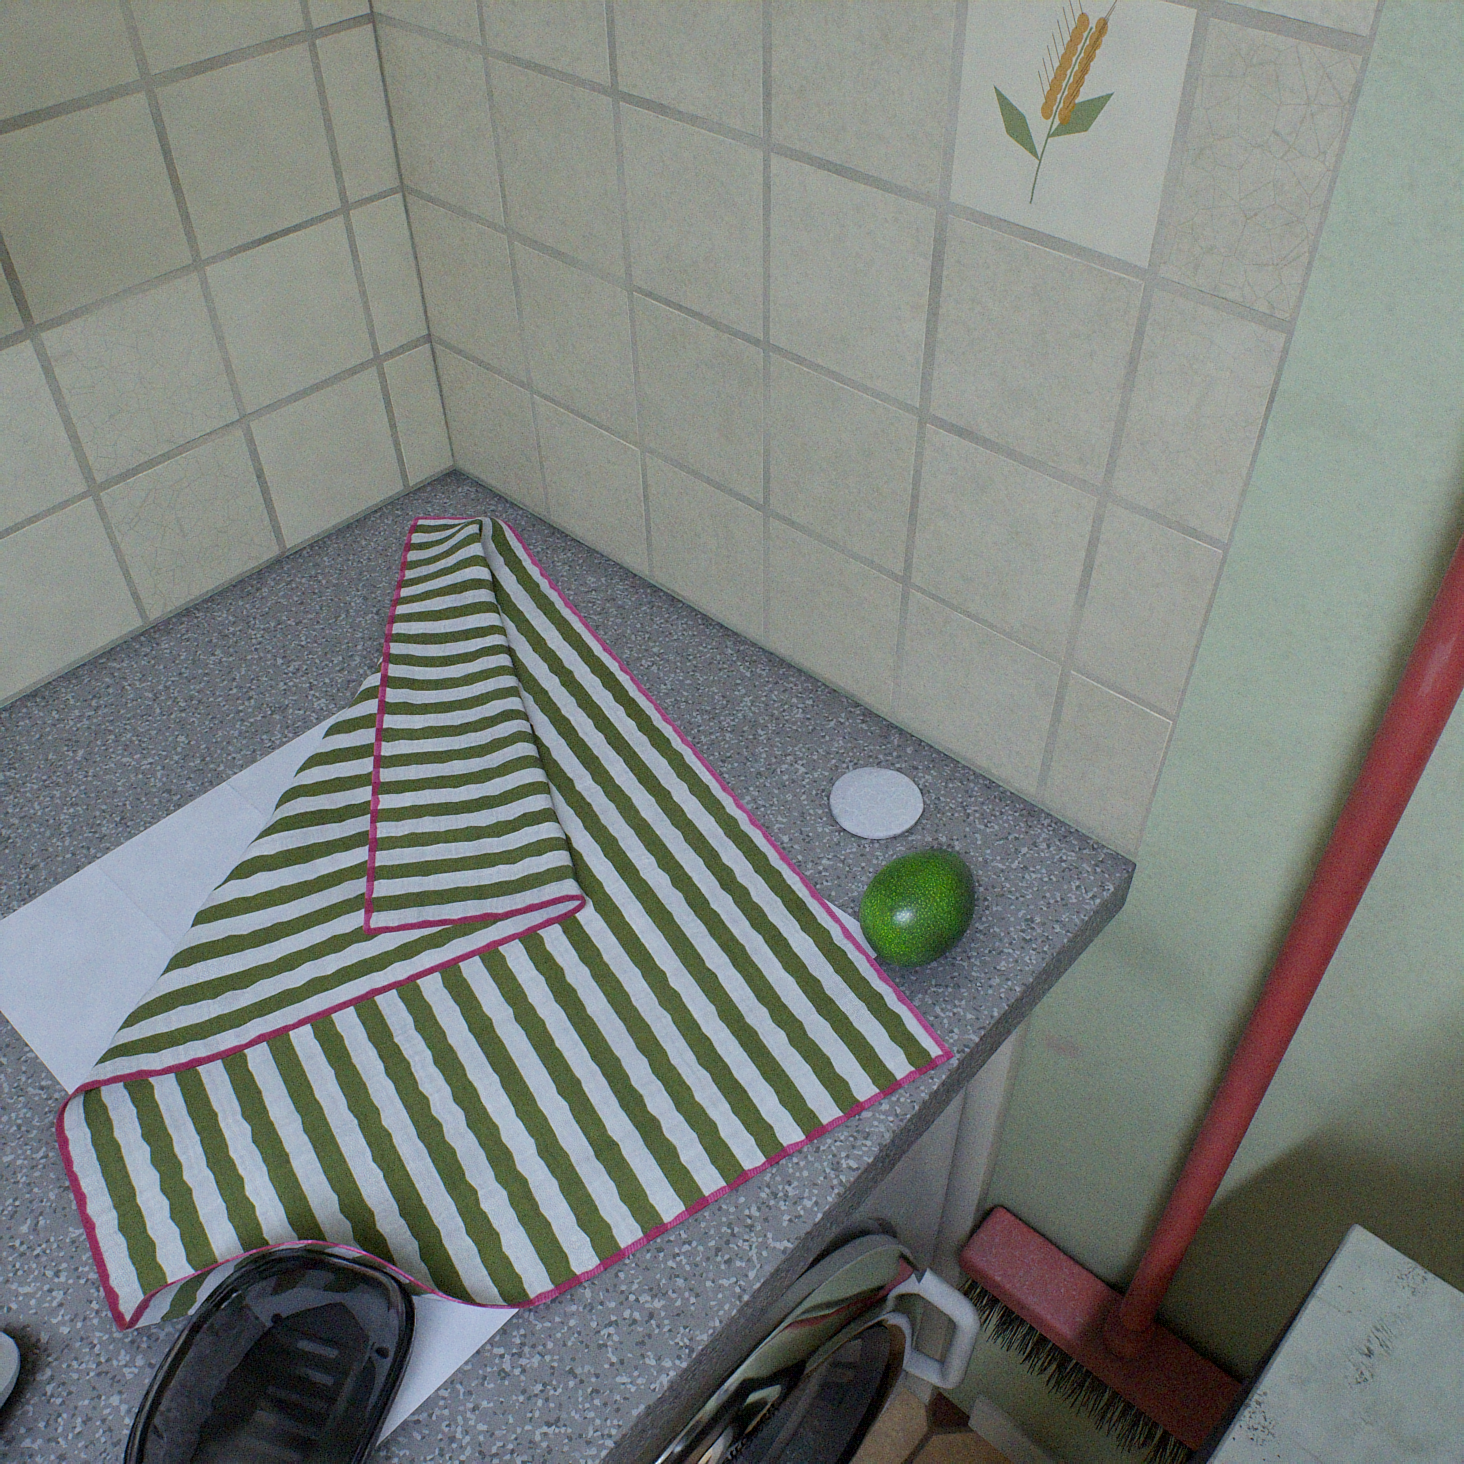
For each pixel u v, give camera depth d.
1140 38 0.524
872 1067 0.677
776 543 0.846
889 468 0.743
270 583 0.959
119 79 0.738
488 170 0.841
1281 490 0.590
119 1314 0.577
